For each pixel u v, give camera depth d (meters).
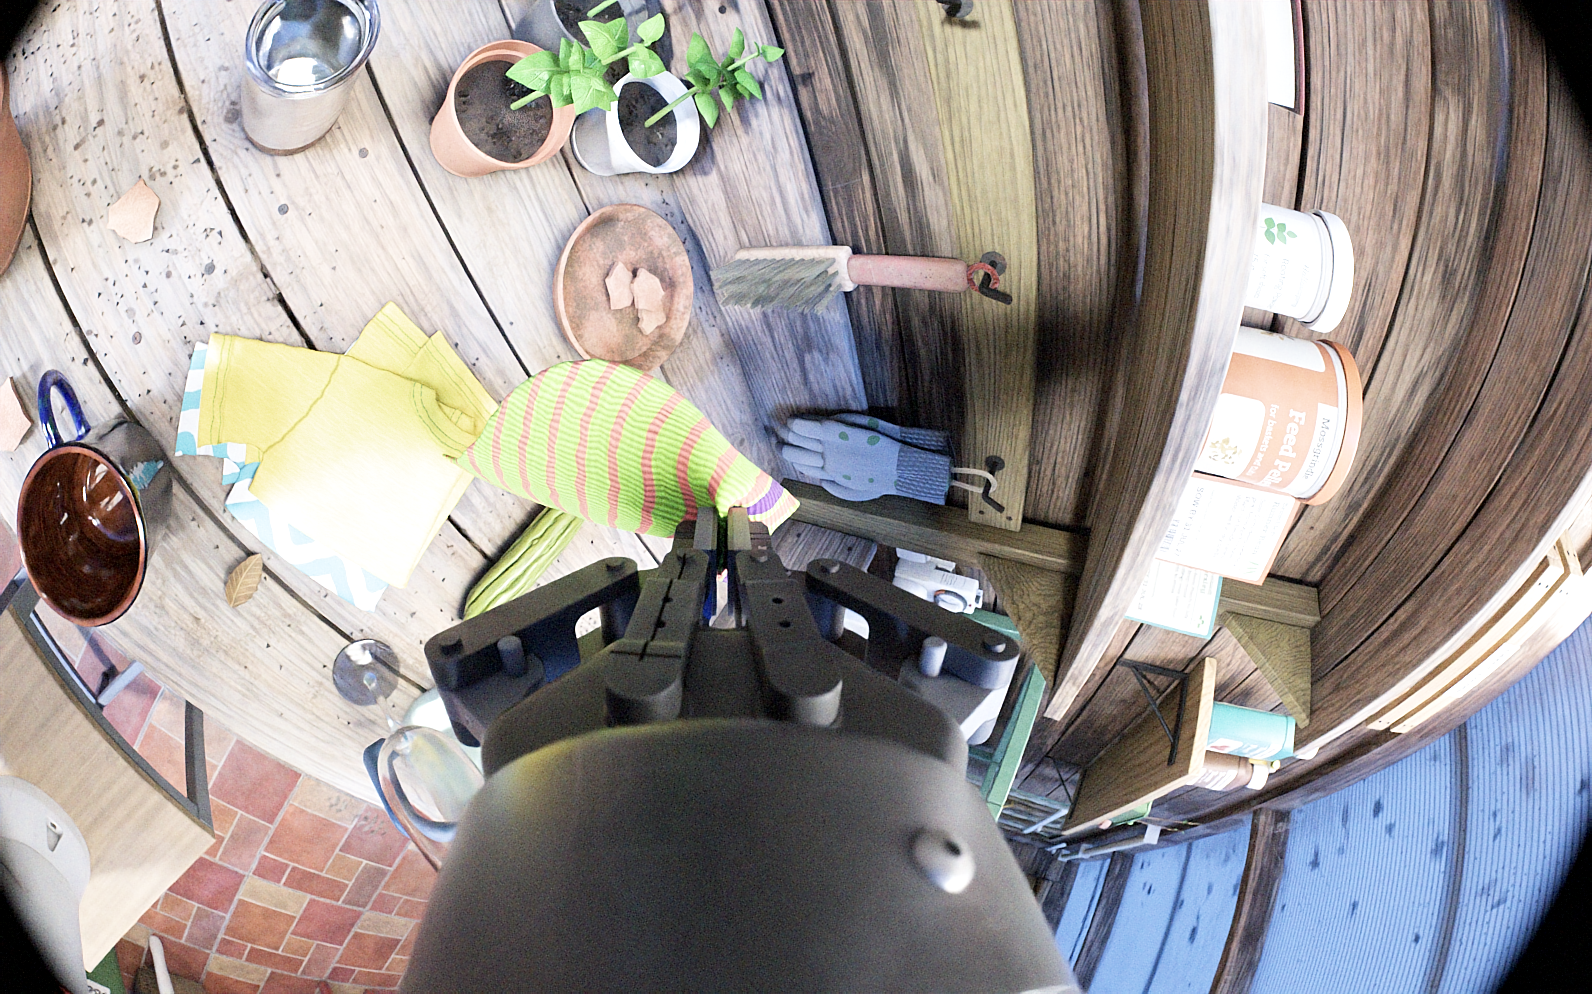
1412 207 0.118
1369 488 0.266
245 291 0.170
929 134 0.327
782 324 0.514
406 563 0.279
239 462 0.184
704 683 0.085
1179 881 1.083
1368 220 0.155
